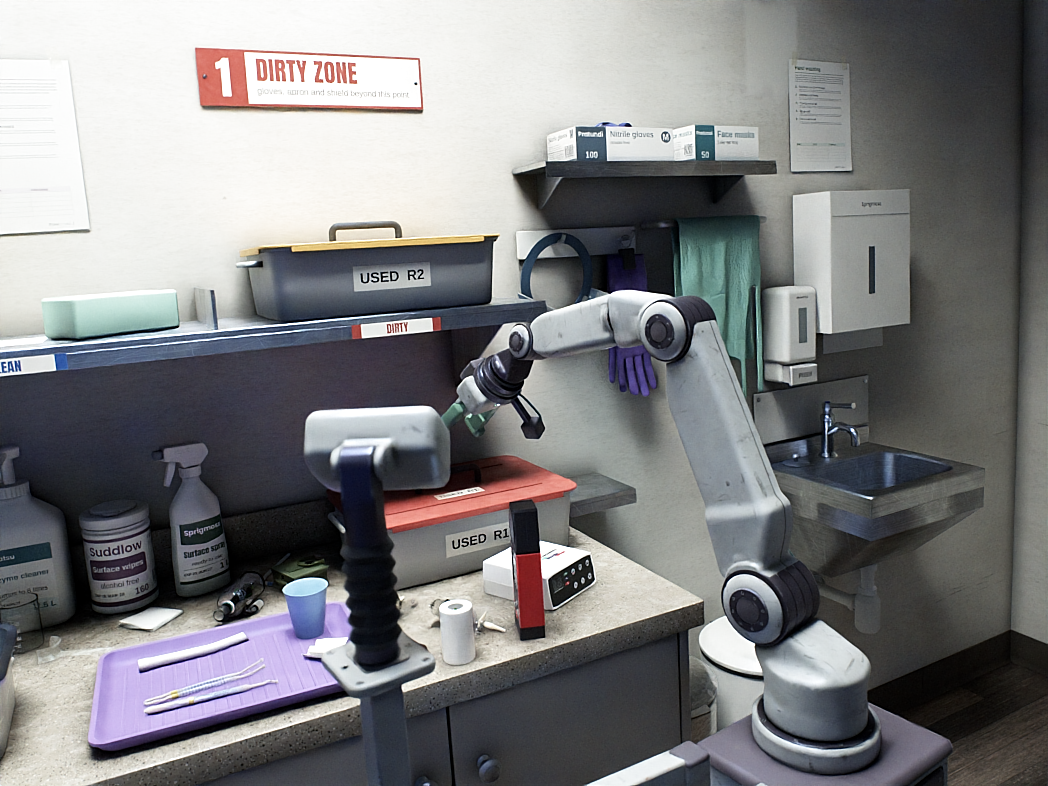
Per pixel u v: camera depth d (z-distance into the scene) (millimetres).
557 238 1714
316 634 1180
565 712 1190
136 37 1365
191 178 1426
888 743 796
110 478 1412
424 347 1654
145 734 922
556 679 1177
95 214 1363
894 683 2425
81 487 1393
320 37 1502
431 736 1094
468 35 1632
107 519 1284
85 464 1392
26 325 1332
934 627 2492
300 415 1553
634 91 1821
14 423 1338
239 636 1172
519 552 1125
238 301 1482
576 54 1747
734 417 824
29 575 1247
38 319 1339
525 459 1784
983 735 2293
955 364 2417
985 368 2484
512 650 1117
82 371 1377
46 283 1340
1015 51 2413
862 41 2123
